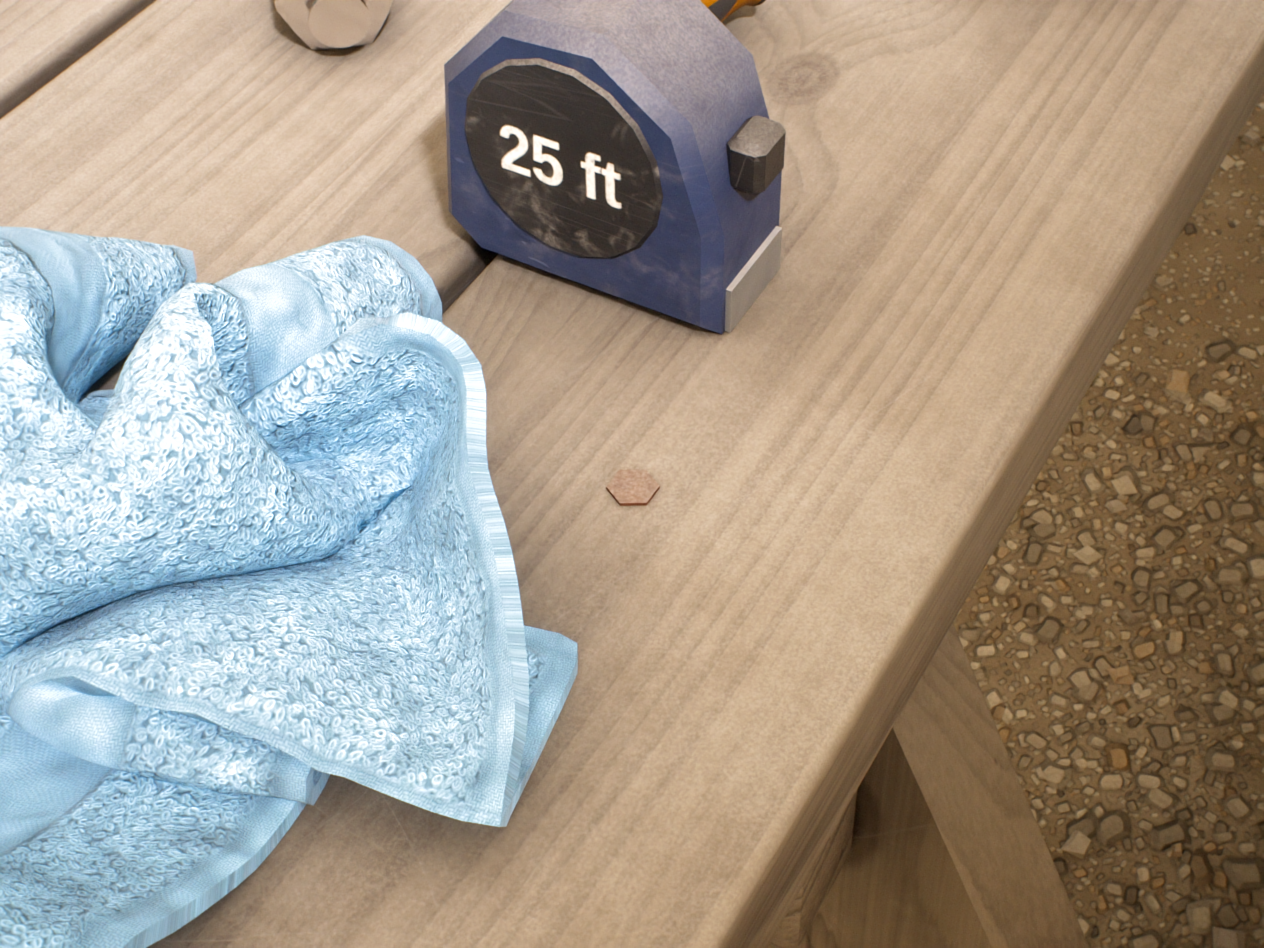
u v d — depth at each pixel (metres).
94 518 0.370
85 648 0.378
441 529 0.401
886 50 0.565
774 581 0.428
